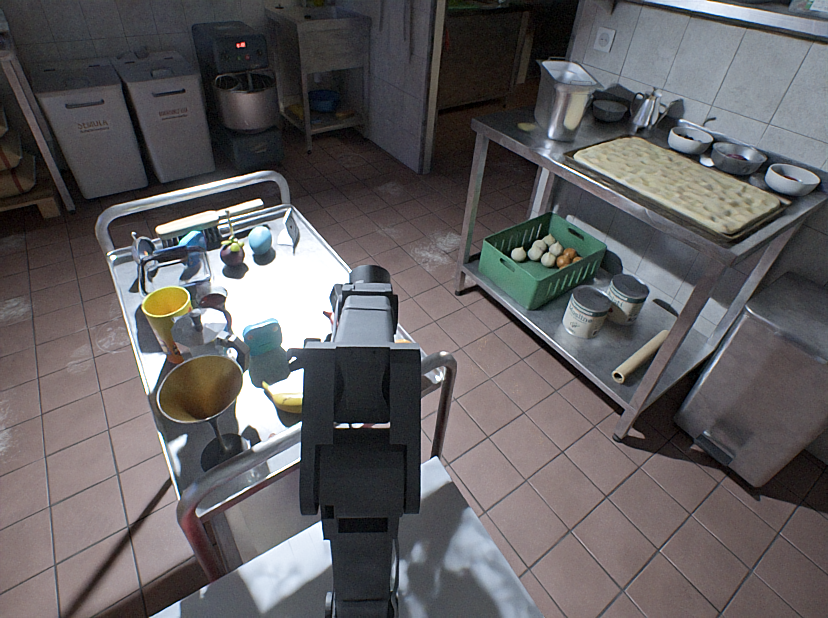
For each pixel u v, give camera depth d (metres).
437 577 0.624
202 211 2.892
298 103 3.933
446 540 0.661
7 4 2.622
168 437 0.760
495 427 1.807
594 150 1.607
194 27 3.013
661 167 1.527
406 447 0.336
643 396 1.606
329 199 3.091
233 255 1.074
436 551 0.649
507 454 1.721
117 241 2.606
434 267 2.576
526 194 3.293
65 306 2.191
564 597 1.373
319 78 3.633
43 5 2.709
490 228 2.920
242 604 0.589
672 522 1.560
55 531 1.438
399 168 3.504
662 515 1.577
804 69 1.457
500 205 3.152
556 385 1.983
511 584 0.622
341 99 4.086
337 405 0.352
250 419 0.794
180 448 0.746
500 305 2.361
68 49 2.879
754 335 1.470
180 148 3.006
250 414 0.801
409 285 2.446
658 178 1.459
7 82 2.796
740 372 1.546
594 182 1.475
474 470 1.665
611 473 1.684
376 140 3.801
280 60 3.658
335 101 3.738
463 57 4.002
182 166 3.077
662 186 1.421
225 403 0.667
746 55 1.569
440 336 2.171
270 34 3.471
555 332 1.937
